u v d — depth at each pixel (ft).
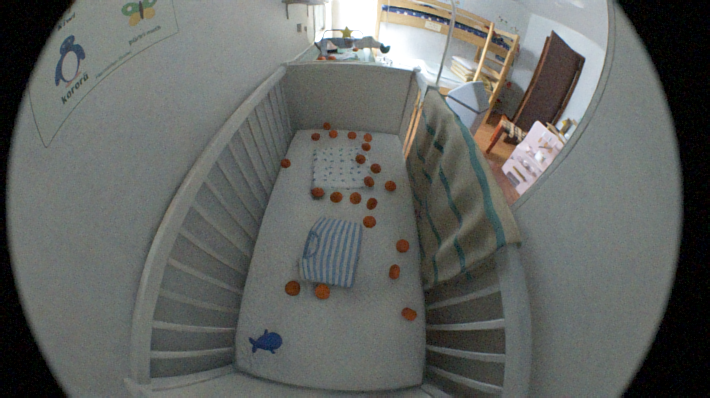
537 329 0.696
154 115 0.804
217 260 1.732
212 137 1.539
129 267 0.660
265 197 2.995
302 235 2.393
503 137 7.512
